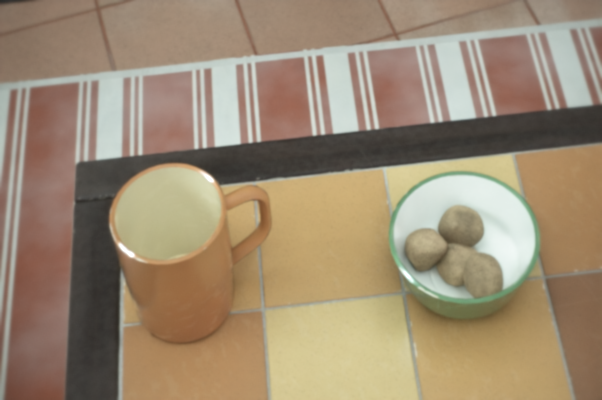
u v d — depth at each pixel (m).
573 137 0.960
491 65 1.622
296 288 0.883
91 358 0.855
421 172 0.945
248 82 1.624
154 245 0.881
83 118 1.596
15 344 1.384
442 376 0.833
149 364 0.850
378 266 0.892
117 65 1.659
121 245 0.794
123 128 1.582
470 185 0.879
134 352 0.856
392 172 0.947
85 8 1.733
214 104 1.601
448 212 0.877
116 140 1.569
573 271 0.882
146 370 0.847
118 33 1.698
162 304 0.818
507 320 0.858
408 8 1.702
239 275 0.893
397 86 1.606
